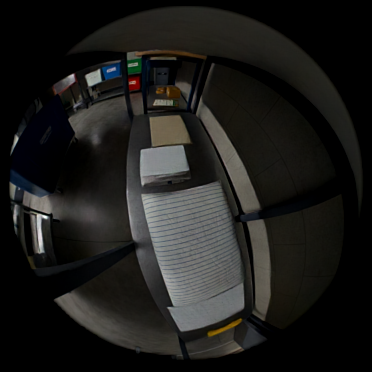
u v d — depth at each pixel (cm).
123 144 89.2
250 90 32.1
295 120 18.4
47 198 41.7
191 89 76.2
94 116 103.1
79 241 44.9
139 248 40.2
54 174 40.6
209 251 34.3
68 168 64.9
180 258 32.0
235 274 31.4
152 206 39.6
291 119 20.0
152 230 36.3
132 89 137.1
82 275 6.2
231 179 69.2
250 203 53.5
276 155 32.8
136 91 151.2
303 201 17.1
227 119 58.4
